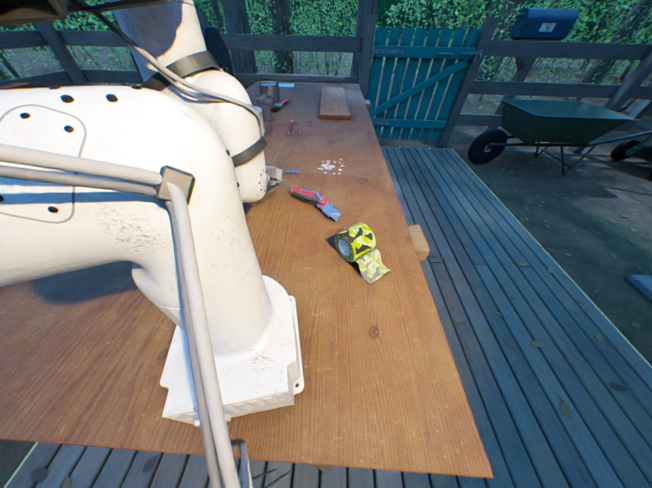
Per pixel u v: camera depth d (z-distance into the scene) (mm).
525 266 1395
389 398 250
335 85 1541
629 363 1000
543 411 867
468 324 1118
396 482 726
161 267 112
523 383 934
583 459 774
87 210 82
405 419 237
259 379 196
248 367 203
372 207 513
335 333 302
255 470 740
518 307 1190
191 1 228
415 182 2128
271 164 661
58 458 753
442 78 2249
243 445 207
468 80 2248
